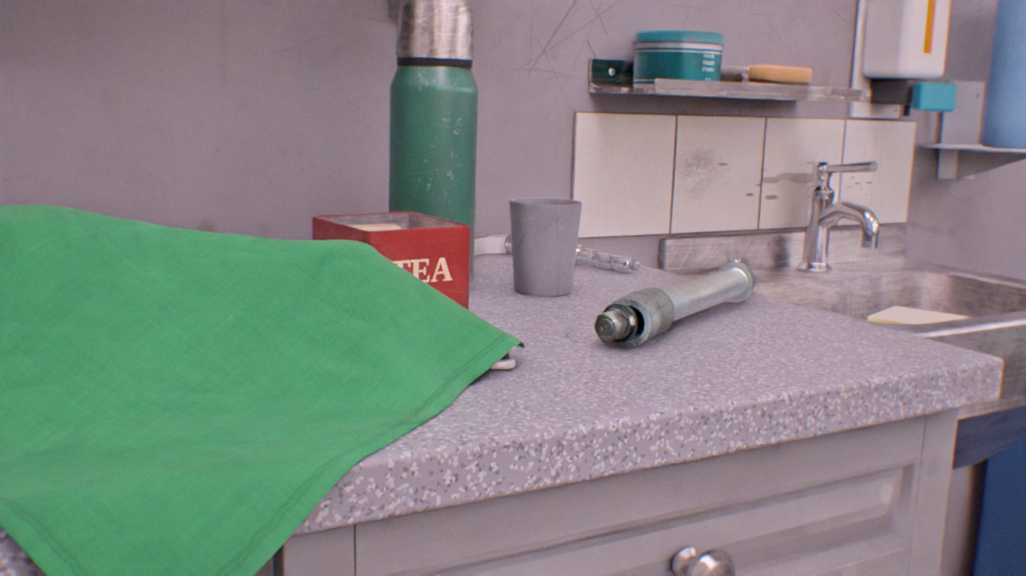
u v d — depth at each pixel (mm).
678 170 1284
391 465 477
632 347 703
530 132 1176
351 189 1079
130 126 958
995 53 1433
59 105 924
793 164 1381
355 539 497
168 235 572
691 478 602
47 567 393
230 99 1000
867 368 665
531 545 552
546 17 1159
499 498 535
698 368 652
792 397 604
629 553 594
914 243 1546
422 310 604
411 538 513
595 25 1194
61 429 480
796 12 1345
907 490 714
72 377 502
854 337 754
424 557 519
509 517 541
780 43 1341
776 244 1379
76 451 463
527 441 513
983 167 1515
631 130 1237
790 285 1286
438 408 546
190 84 978
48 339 508
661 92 1096
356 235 731
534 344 703
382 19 1063
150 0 946
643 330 734
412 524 512
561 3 1166
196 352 531
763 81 1222
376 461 473
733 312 832
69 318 516
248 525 432
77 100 930
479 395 578
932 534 731
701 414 569
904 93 1371
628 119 1232
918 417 699
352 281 574
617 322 679
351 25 1047
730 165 1325
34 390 493
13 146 911
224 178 1010
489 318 781
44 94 916
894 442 691
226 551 426
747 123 1327
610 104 1224
